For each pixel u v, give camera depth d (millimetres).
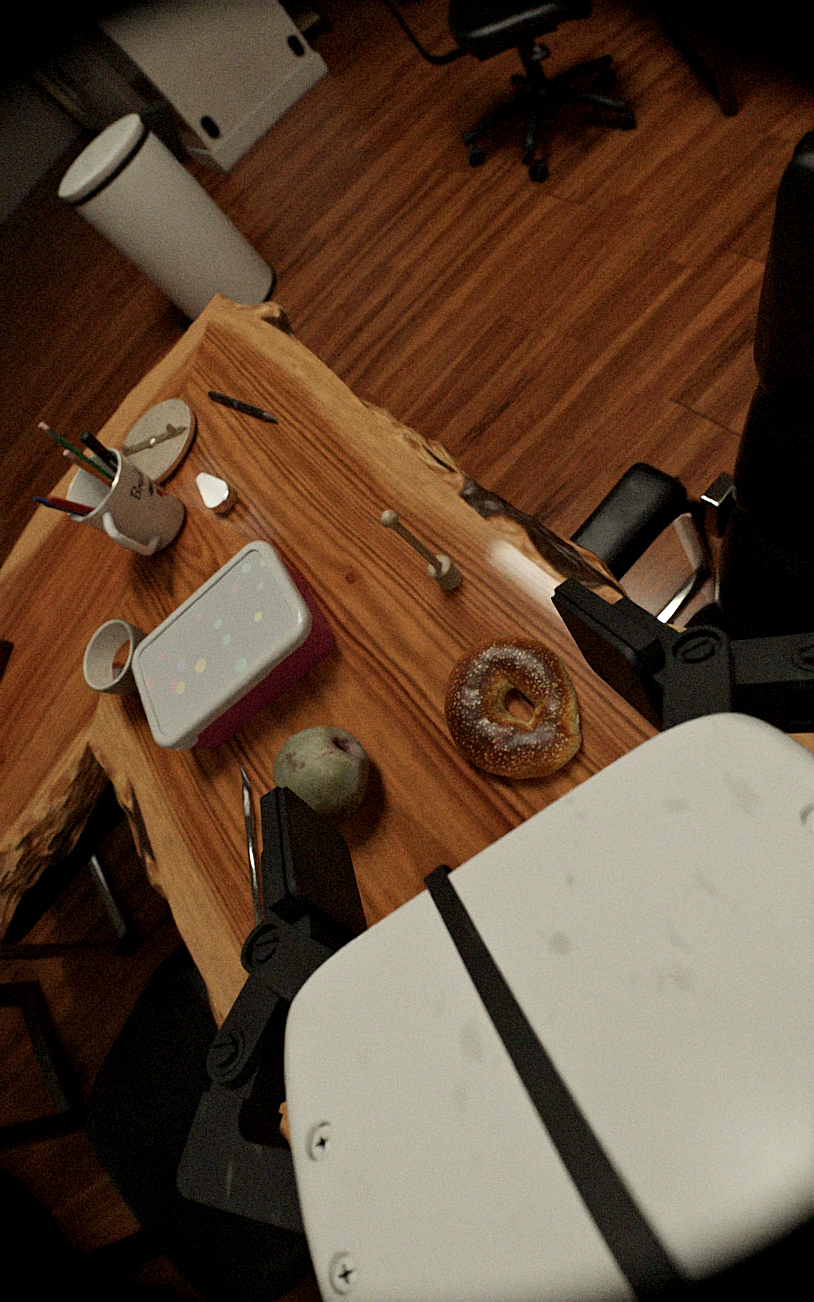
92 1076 1449
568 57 1847
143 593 681
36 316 3243
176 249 1833
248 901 494
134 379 2403
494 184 1781
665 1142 56
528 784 419
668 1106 59
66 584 764
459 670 438
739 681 114
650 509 522
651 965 72
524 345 1524
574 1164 56
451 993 85
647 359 1349
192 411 736
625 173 1555
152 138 1629
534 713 414
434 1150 69
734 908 72
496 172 1797
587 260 1518
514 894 92
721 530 603
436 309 1713
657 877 81
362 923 149
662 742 99
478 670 429
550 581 458
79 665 698
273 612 499
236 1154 100
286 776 426
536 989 78
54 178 4257
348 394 626
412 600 510
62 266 3332
